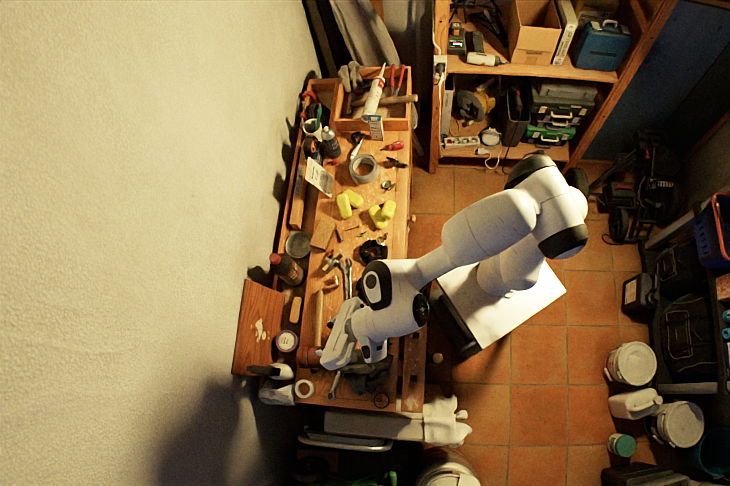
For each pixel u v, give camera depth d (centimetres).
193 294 92.3
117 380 64.9
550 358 197.7
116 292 65.5
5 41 38.2
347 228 142.8
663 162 180.6
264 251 138.2
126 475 64.8
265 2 122.9
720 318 135.6
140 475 69.0
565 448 180.7
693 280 167.0
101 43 56.3
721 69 142.1
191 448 89.0
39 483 44.2
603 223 219.2
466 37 163.9
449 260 85.1
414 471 161.9
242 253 120.1
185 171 87.1
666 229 181.5
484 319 132.5
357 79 161.3
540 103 178.3
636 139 181.1
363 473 166.1
